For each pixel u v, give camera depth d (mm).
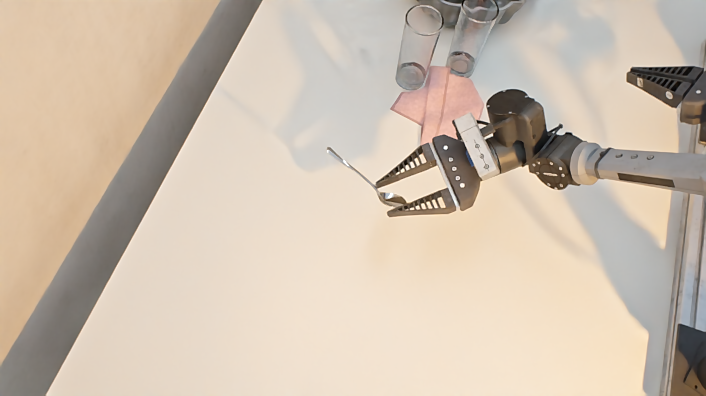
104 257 1249
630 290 1084
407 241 1090
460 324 1034
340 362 992
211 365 975
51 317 1125
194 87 1394
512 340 1030
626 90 1270
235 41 1541
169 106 1302
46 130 923
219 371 972
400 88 1229
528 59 1285
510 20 1326
